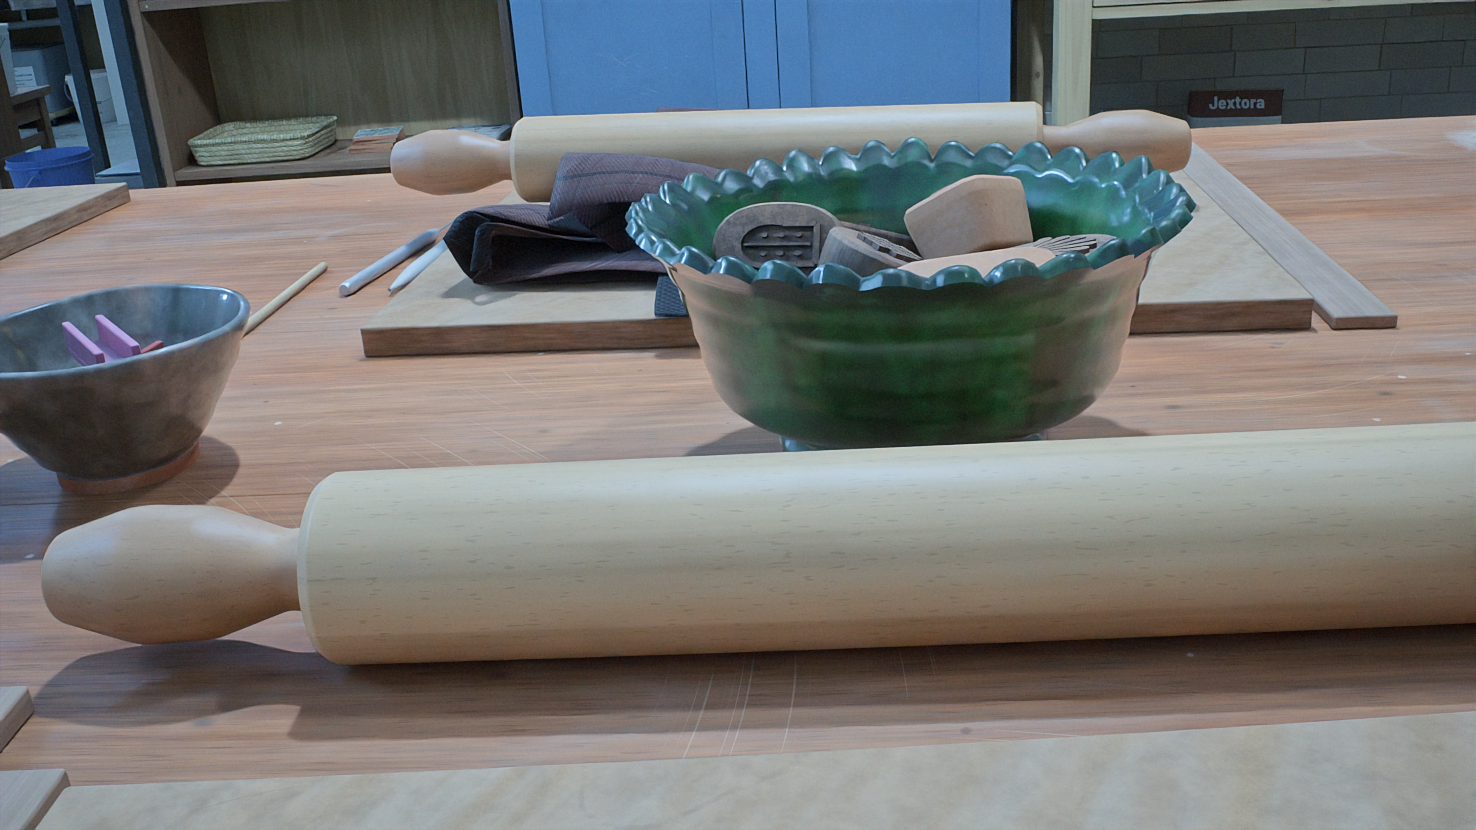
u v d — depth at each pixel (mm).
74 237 858
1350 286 571
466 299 611
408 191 919
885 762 274
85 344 456
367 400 536
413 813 269
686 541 317
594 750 308
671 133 704
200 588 333
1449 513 306
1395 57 2977
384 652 331
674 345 570
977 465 322
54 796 294
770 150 694
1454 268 605
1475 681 309
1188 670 322
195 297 511
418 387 546
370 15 3039
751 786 270
